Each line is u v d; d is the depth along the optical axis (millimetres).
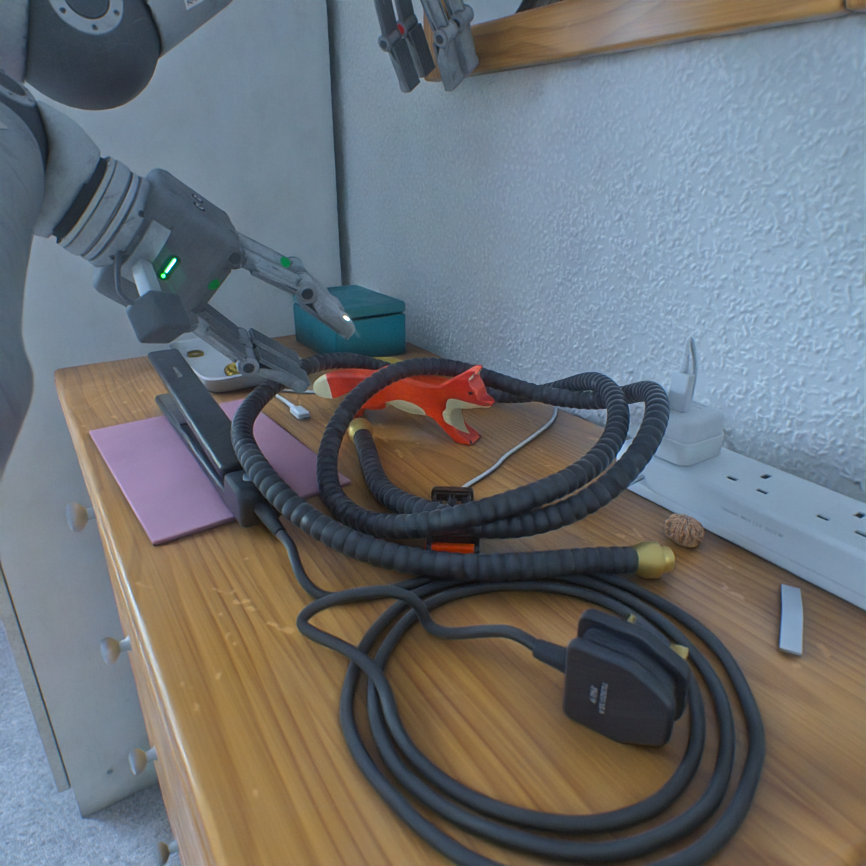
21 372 217
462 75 640
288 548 392
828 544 373
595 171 594
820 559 379
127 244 384
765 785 264
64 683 1029
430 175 817
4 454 196
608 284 609
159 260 400
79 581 988
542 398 582
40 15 369
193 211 394
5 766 1227
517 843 237
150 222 386
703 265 521
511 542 431
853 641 343
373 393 554
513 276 723
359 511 432
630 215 571
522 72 644
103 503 479
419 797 254
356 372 614
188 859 660
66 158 358
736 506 419
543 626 354
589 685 278
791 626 344
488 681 316
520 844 236
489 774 269
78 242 378
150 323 363
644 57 526
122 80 409
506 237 719
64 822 1124
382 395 600
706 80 486
